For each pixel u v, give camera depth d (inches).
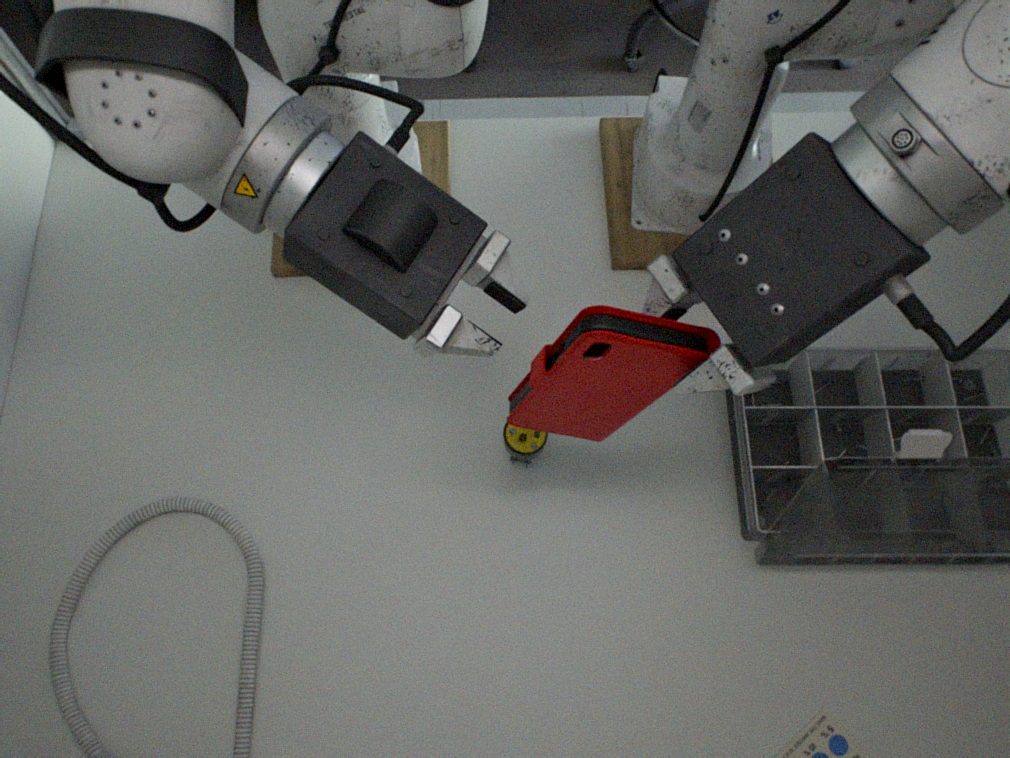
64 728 26.75
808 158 14.19
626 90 75.82
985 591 28.48
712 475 29.90
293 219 16.30
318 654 27.61
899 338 31.89
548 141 35.08
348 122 26.98
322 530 29.10
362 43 23.35
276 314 32.10
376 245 16.13
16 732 26.70
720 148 28.77
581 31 78.28
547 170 34.56
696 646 27.77
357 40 23.30
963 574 28.68
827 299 14.17
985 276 32.88
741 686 27.33
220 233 33.39
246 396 30.88
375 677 27.36
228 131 14.92
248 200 16.18
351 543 28.94
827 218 14.07
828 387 31.14
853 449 30.28
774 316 14.76
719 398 30.96
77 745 26.58
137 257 32.97
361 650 27.67
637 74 76.48
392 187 16.36
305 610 28.12
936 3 22.68
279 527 29.13
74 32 13.20
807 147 14.19
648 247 32.60
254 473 29.83
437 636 27.84
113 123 13.84
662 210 32.10
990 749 26.68
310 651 27.65
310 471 29.87
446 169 33.86
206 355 31.47
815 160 14.12
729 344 15.74
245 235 33.36
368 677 27.36
